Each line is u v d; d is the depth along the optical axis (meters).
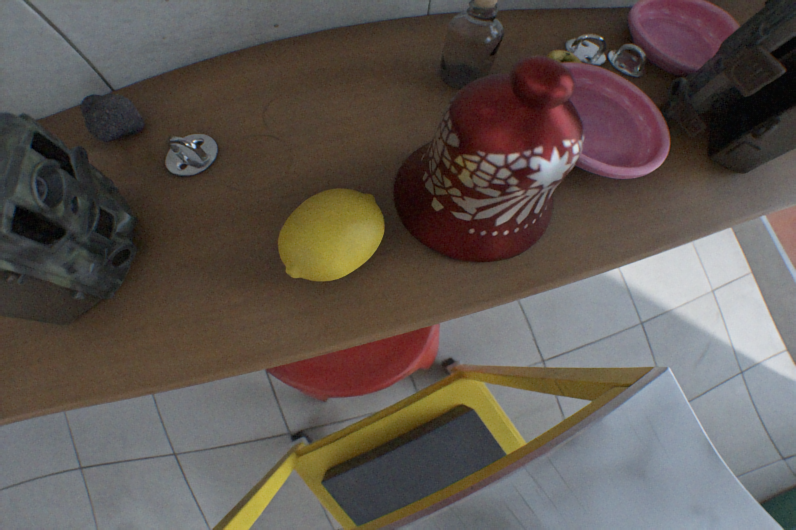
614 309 1.092
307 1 0.296
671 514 0.215
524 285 0.278
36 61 0.257
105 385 0.249
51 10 0.229
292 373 0.593
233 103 0.310
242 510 0.423
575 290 1.103
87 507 0.888
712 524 0.214
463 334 1.063
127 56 0.286
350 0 0.308
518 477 0.223
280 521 0.914
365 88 0.316
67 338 0.256
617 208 0.296
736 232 1.178
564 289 1.102
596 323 1.080
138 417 0.970
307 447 0.790
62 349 0.253
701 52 0.345
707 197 0.304
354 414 1.002
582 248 0.286
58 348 0.253
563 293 1.099
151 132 0.302
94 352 0.255
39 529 0.870
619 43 0.350
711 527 0.213
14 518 0.875
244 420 0.986
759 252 1.162
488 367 0.688
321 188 0.292
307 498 0.937
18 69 0.259
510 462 0.245
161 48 0.294
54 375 0.248
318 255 0.227
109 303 0.265
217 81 0.316
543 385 0.427
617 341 1.068
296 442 0.894
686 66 0.313
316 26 0.333
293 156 0.298
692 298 1.108
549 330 1.072
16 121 0.159
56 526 0.873
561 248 0.286
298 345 0.263
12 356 0.249
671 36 0.349
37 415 0.242
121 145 0.298
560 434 0.248
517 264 0.282
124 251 0.248
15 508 0.881
